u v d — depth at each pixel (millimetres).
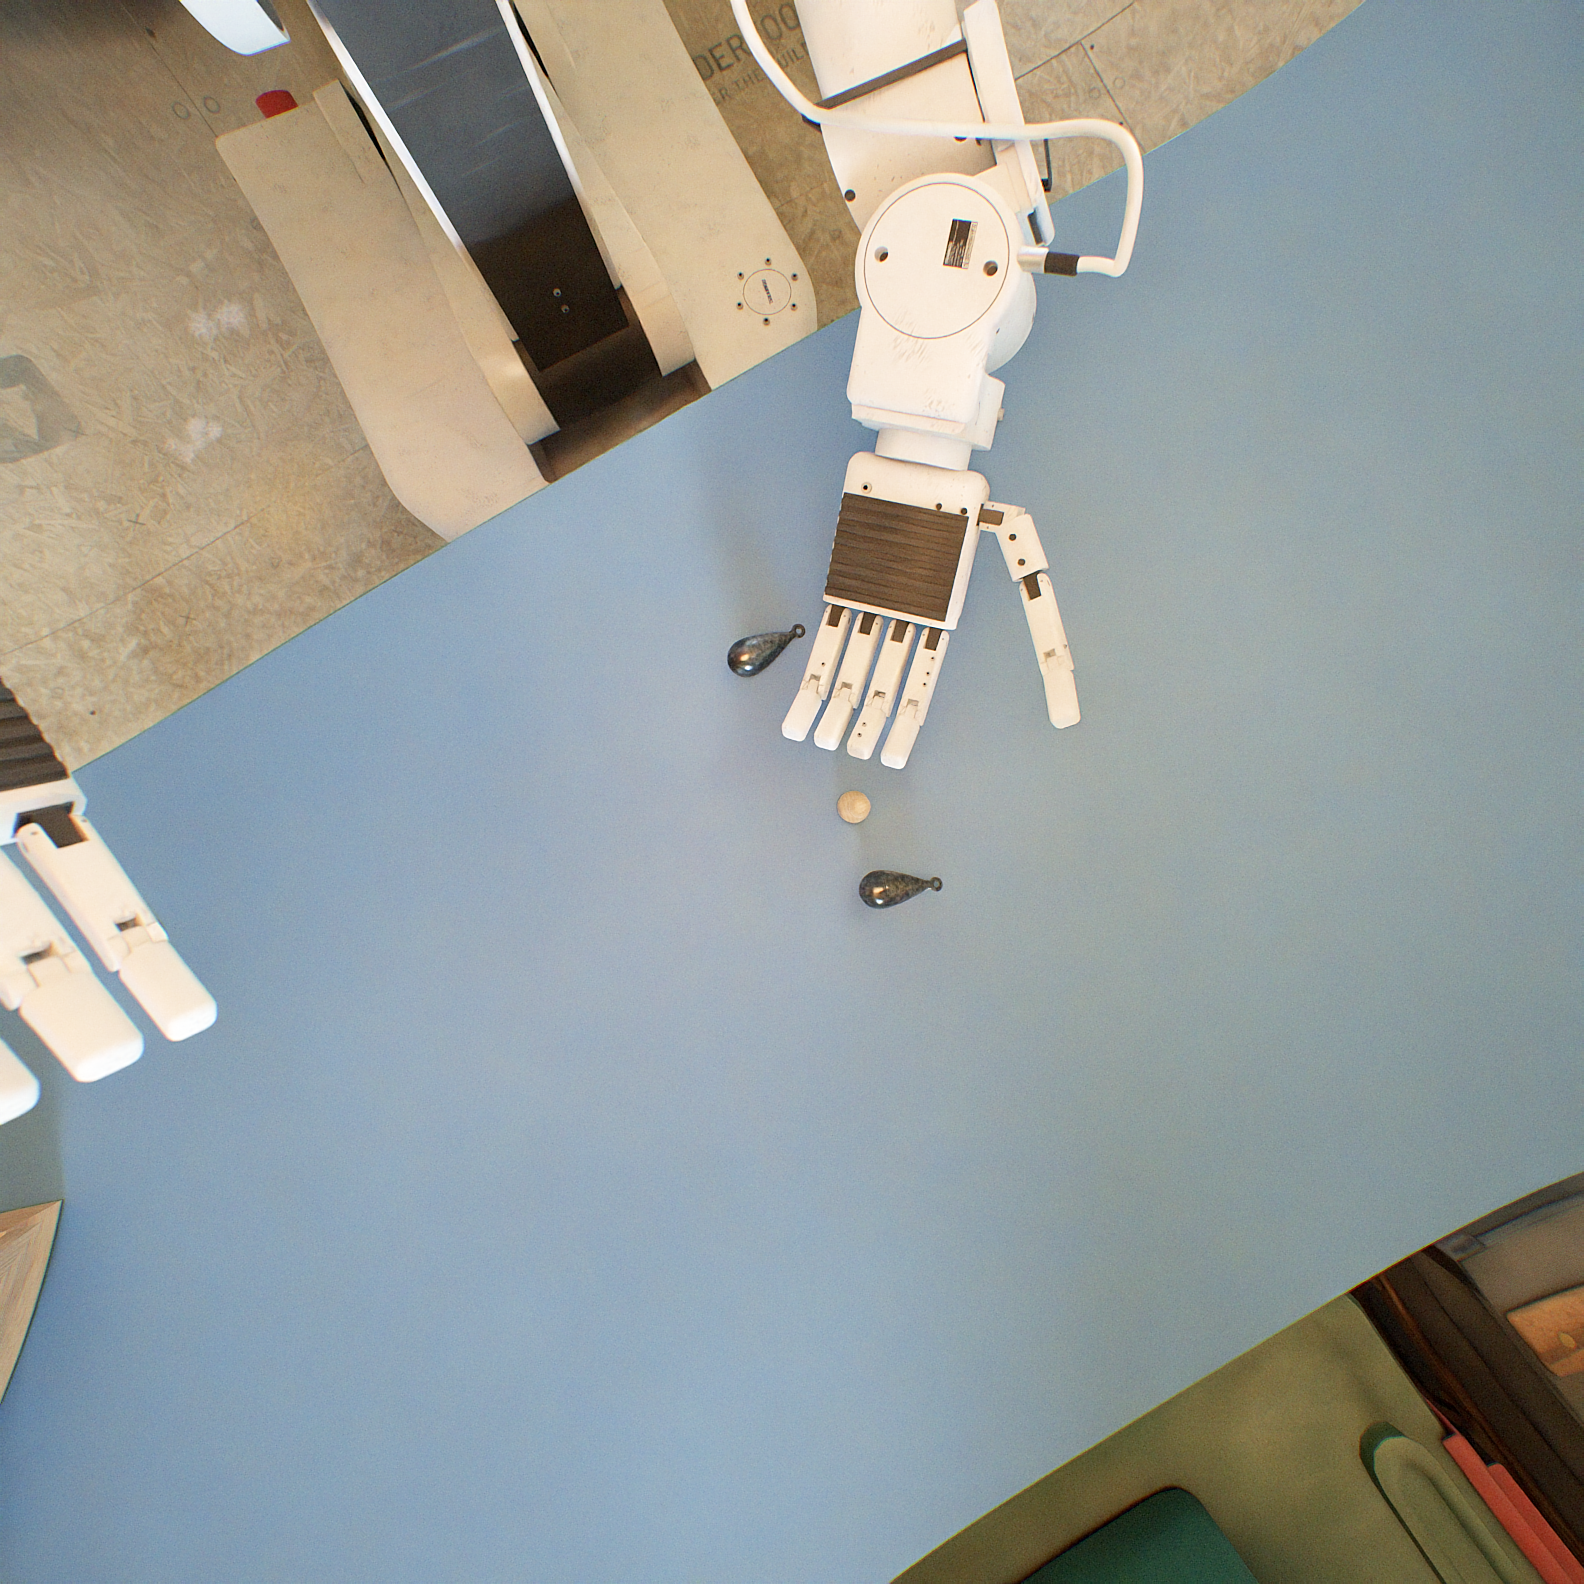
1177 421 620
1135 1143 603
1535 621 617
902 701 516
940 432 454
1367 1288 1175
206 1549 590
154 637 1337
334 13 542
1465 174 627
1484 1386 1004
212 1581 590
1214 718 613
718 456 616
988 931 607
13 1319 583
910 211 428
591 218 733
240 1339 594
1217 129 627
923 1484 594
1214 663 614
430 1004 602
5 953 251
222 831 605
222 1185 597
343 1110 599
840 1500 593
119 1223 595
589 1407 594
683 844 607
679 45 989
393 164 938
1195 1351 599
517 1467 592
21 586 1338
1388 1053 607
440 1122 600
